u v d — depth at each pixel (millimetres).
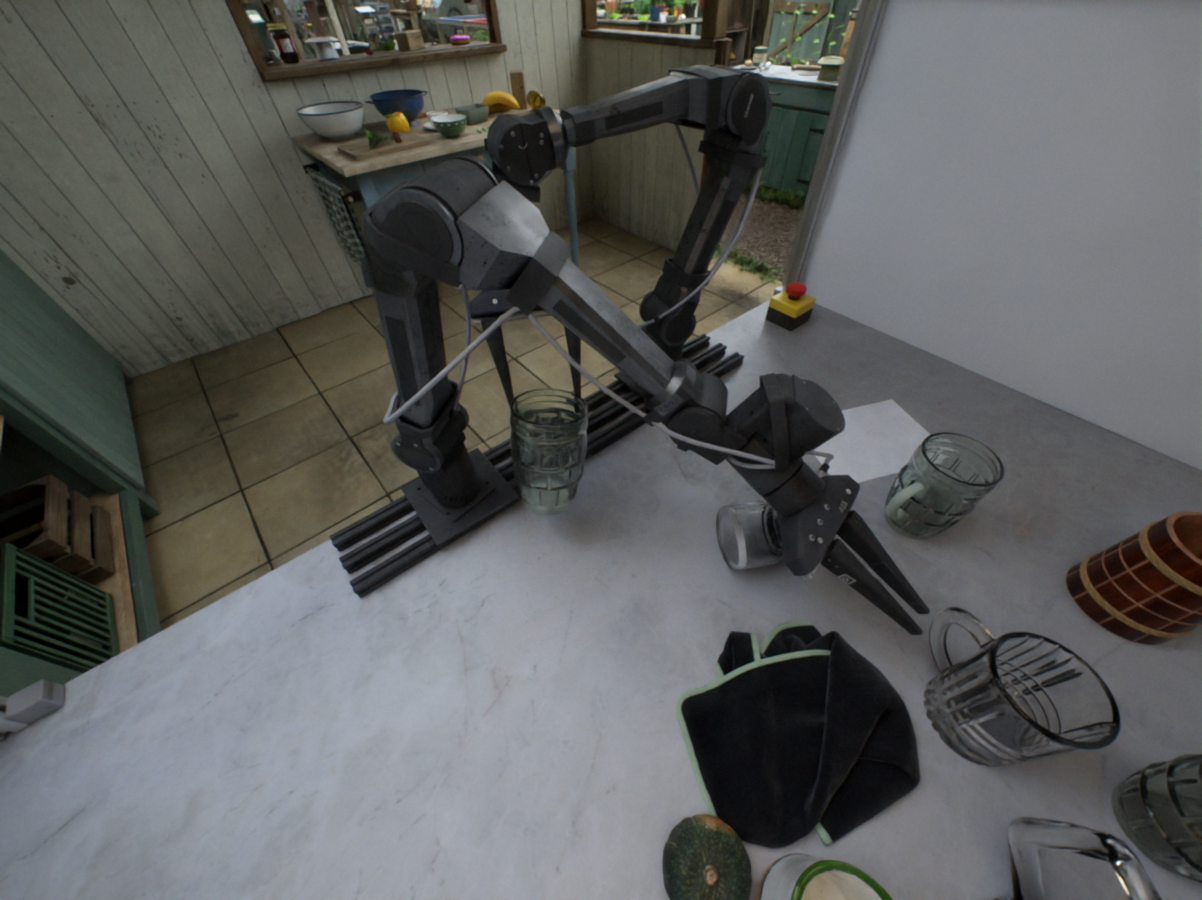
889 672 493
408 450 521
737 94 497
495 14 2280
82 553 1189
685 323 697
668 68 2342
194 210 1953
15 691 732
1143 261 618
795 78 3088
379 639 530
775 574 575
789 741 432
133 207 1832
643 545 608
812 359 884
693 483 679
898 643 514
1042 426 744
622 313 383
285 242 2226
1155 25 524
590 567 588
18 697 471
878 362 873
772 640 508
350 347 2272
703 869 354
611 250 2985
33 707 470
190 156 1859
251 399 2009
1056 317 716
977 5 622
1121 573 493
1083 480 666
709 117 499
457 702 482
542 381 2055
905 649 509
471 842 405
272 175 2058
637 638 524
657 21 5830
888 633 522
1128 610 492
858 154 819
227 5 1715
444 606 556
